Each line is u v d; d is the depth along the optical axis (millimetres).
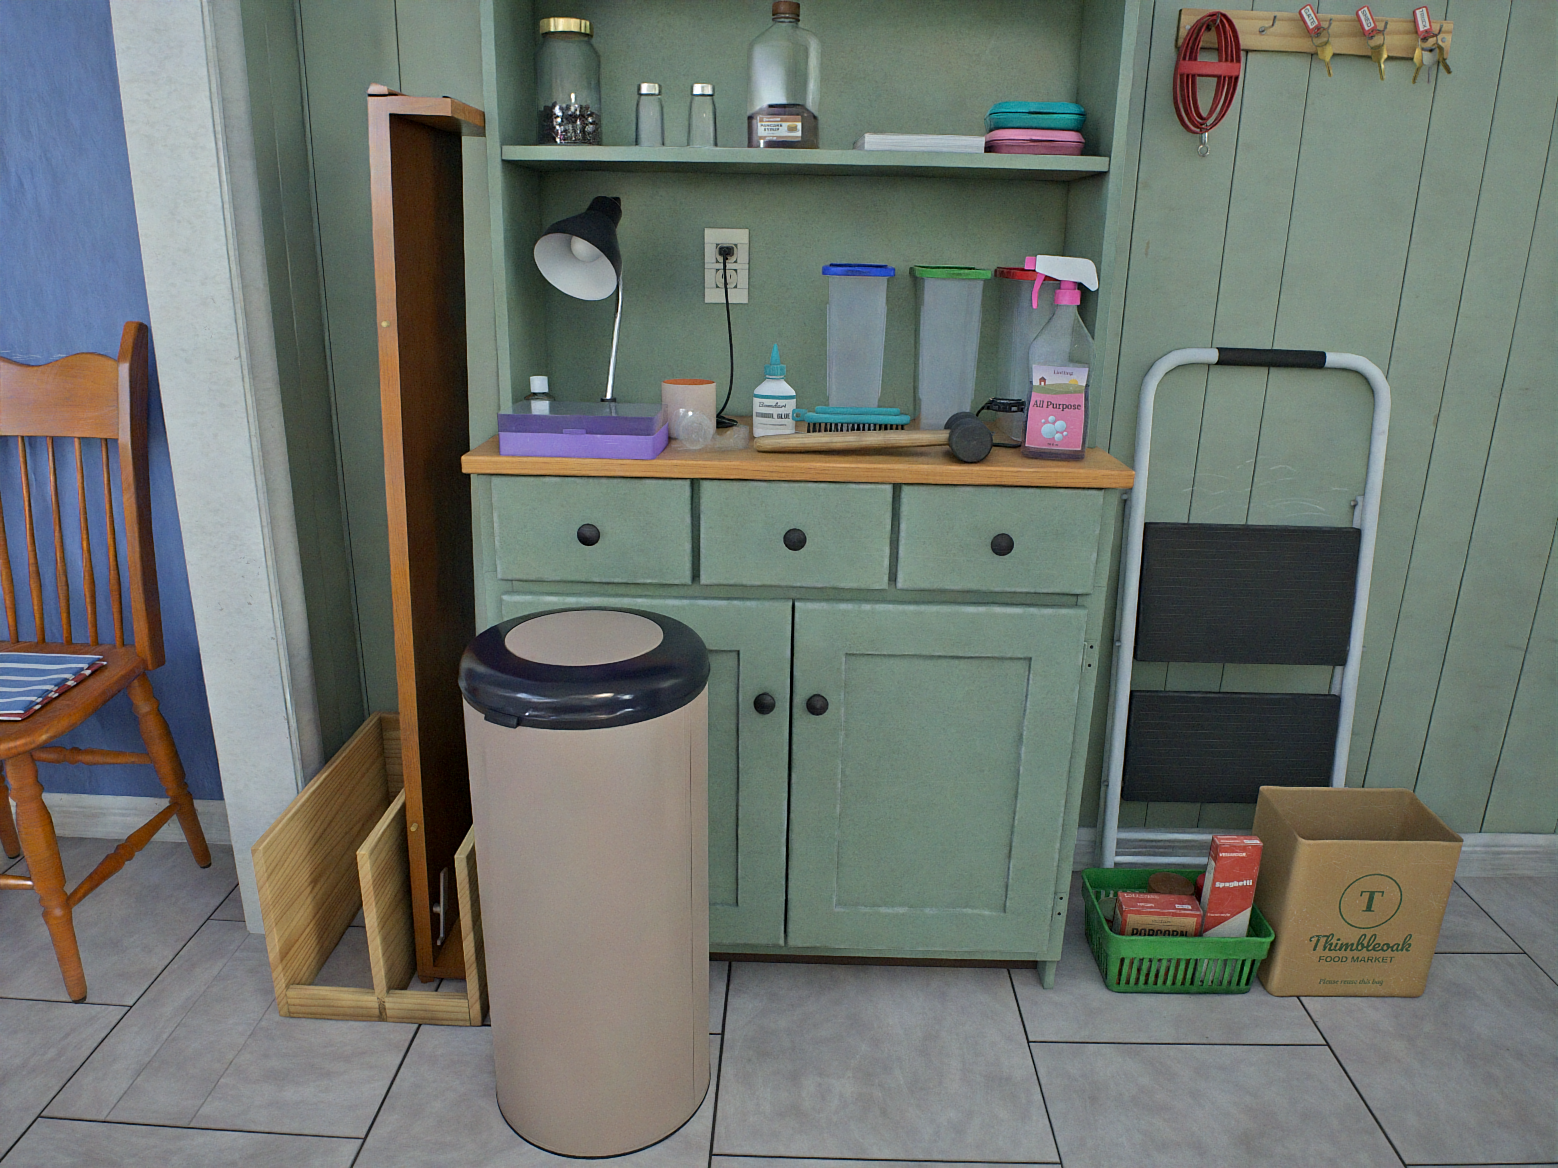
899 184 1662
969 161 1440
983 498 1425
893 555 1473
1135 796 1873
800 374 1757
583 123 1494
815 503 1433
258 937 1795
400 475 1439
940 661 1506
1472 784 1986
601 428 1399
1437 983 1727
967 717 1532
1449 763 1974
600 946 1274
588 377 1766
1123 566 1831
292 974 1616
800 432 1626
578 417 1396
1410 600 1877
